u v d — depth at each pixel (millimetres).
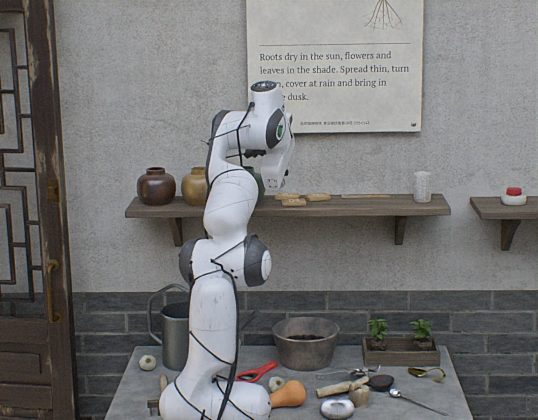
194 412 2258
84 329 3116
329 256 3029
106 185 3006
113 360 3136
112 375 3149
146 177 2870
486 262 3013
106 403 3170
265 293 3065
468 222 2987
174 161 2980
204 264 2287
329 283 3049
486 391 3111
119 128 2964
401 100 2883
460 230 2994
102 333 3119
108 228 3037
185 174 2988
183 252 2318
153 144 2971
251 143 2517
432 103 2909
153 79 2926
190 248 2314
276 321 3085
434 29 2860
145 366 2902
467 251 3008
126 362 3136
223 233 2285
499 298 3038
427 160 2949
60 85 2942
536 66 2873
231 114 2536
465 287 3034
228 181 2331
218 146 2480
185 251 2316
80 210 3027
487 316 3053
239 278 2277
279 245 3027
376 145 2945
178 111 2945
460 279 3029
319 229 3011
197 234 3030
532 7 2836
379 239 3010
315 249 3026
